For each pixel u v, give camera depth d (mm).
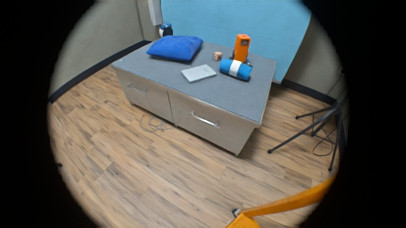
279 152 981
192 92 730
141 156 937
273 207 339
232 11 997
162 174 860
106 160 900
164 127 1111
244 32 1065
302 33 851
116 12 1555
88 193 738
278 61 1079
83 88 1440
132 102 1258
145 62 941
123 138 1028
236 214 644
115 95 1362
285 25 879
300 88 1455
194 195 783
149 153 955
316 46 1104
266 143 1033
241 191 801
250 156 959
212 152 975
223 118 713
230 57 975
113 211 691
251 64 961
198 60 973
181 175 861
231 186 821
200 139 1044
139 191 782
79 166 850
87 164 867
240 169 895
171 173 867
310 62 1230
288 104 1341
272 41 1001
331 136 1075
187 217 702
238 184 829
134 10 1771
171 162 917
